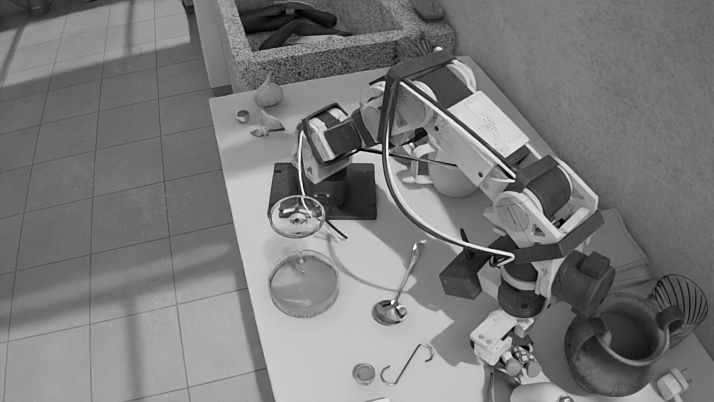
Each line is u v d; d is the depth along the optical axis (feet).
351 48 4.002
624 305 1.951
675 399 1.956
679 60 2.121
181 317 5.250
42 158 6.957
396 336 2.277
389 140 1.908
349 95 3.529
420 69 1.704
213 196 6.456
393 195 1.600
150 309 5.305
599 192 2.919
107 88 8.145
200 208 6.314
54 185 6.577
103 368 4.808
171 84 8.187
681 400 1.942
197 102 7.835
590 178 2.976
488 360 1.824
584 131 2.936
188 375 4.803
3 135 7.338
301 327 2.306
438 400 2.066
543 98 3.264
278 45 5.385
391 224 2.732
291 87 3.593
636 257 2.527
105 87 8.167
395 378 2.137
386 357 2.205
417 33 4.149
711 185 2.095
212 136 7.267
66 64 8.722
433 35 4.151
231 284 5.550
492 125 1.674
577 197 1.655
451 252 2.604
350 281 2.481
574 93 2.945
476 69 3.786
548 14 2.991
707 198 2.132
